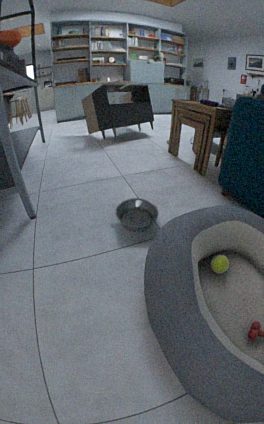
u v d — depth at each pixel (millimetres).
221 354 257
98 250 698
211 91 4465
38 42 3694
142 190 1076
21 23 2101
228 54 3311
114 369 324
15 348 329
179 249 460
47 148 1813
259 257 495
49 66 5055
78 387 266
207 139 1122
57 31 2238
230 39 2988
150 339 403
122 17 2530
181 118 1307
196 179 1197
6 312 427
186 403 215
